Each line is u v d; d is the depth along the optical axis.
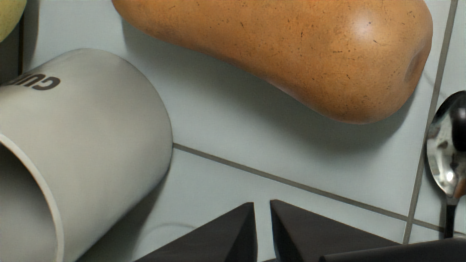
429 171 0.420
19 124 0.367
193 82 0.439
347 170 0.431
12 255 0.407
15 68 0.466
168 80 0.443
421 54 0.376
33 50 0.460
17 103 0.379
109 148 0.398
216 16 0.370
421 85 0.409
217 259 0.154
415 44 0.362
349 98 0.357
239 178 0.448
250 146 0.441
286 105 0.430
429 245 0.132
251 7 0.365
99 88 0.414
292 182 0.440
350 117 0.366
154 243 0.473
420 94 0.411
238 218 0.181
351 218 0.437
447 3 0.396
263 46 0.365
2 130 0.359
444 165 0.411
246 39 0.368
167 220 0.467
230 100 0.437
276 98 0.430
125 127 0.412
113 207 0.401
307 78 0.359
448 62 0.403
